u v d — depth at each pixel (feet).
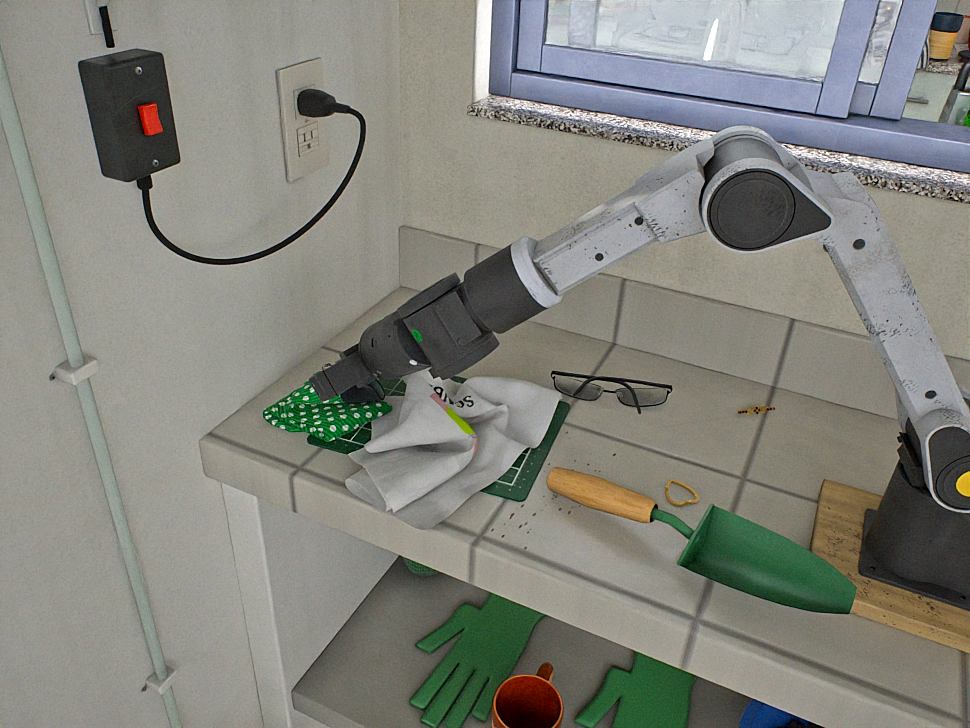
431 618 3.861
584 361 3.272
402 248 3.648
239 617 3.285
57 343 2.131
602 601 2.244
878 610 2.178
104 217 2.160
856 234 1.793
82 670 2.545
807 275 2.939
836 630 2.173
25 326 2.031
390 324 2.285
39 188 1.964
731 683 2.174
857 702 2.013
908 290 1.845
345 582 3.712
